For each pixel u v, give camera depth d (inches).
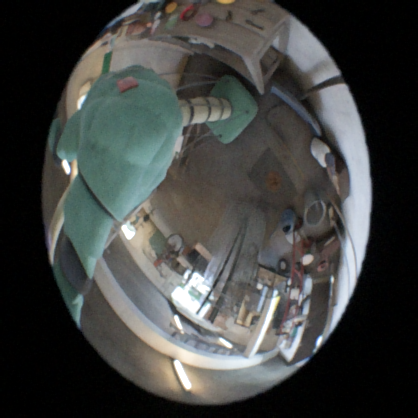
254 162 41.37
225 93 27.94
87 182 2.95
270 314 57.95
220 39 5.43
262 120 30.98
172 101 6.70
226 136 36.35
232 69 25.80
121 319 19.03
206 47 18.73
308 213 28.68
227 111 27.31
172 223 135.42
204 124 46.07
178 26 4.63
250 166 43.39
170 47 17.68
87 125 2.12
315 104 11.01
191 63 30.78
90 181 3.03
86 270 2.23
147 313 51.78
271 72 15.19
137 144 5.43
